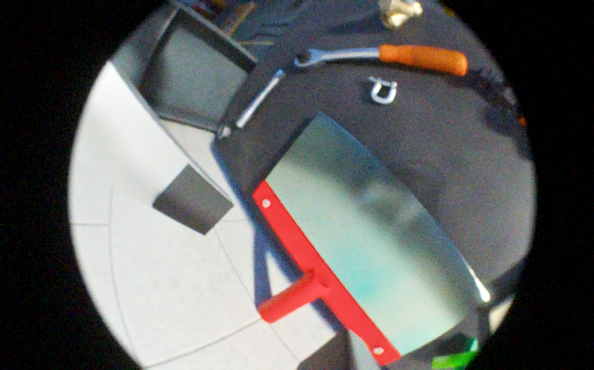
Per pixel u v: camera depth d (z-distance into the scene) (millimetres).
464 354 75
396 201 158
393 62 165
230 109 351
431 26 124
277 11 1844
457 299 110
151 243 194
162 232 222
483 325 86
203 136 556
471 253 116
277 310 205
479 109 109
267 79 289
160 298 149
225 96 588
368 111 187
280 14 1788
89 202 132
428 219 140
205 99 542
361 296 168
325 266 190
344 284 180
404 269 148
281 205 228
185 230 260
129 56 230
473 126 117
